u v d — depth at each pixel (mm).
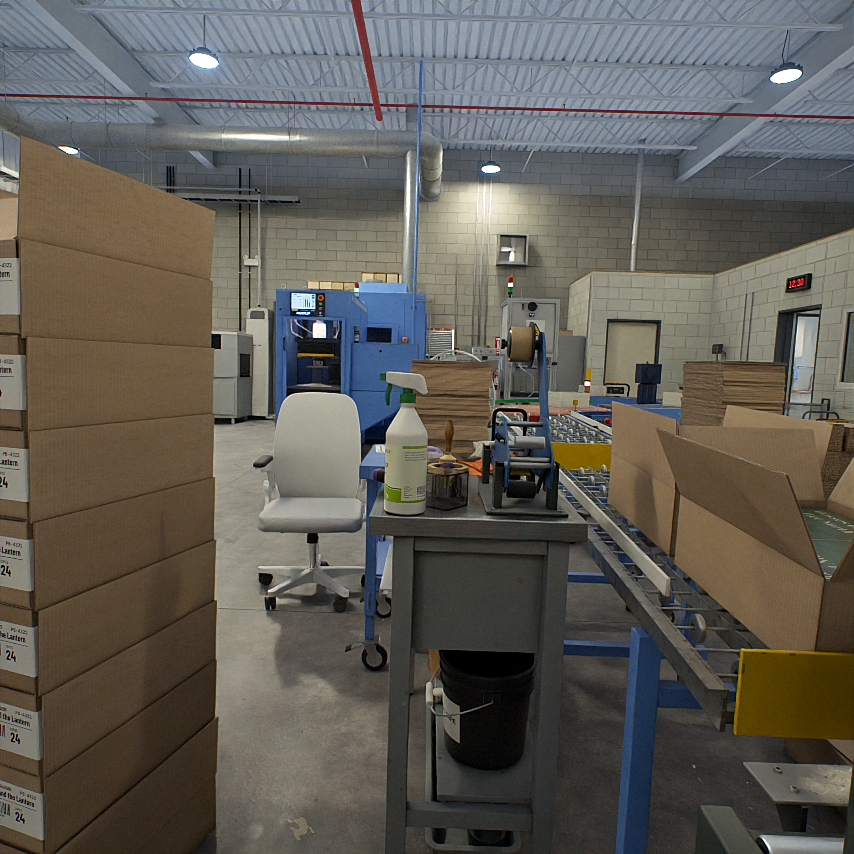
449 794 1329
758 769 660
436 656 1819
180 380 1263
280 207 12081
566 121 10443
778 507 825
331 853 1424
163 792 1293
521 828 1301
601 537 1599
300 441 3136
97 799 1126
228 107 10290
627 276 10387
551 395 4887
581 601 3034
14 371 937
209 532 1389
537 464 1225
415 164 9541
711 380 2911
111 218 1071
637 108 9853
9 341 935
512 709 1397
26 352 935
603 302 10440
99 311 1060
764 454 1257
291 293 6534
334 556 3622
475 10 7287
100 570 1099
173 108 10129
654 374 5905
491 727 1392
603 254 12090
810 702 795
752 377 2793
